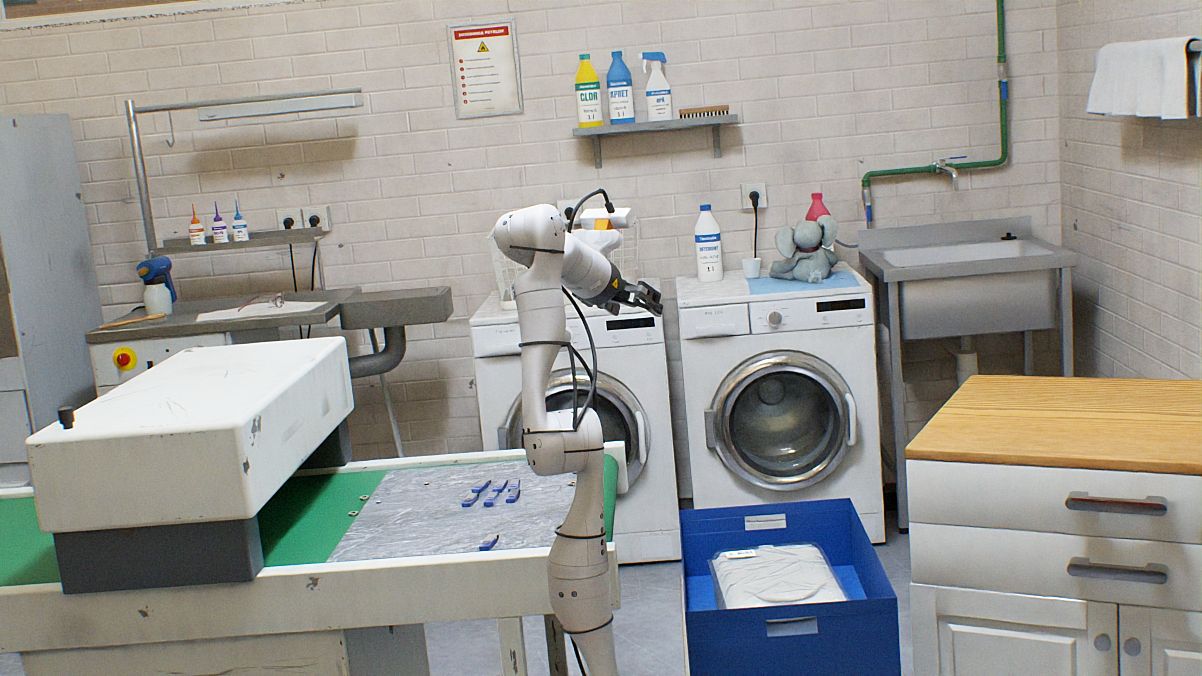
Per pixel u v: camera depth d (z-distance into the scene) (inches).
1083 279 169.32
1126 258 152.80
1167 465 88.05
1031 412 103.19
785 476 157.68
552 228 72.98
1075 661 93.96
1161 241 141.57
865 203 175.49
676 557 161.10
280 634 90.19
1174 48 121.76
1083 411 102.14
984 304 159.57
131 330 155.49
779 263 162.17
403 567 87.84
